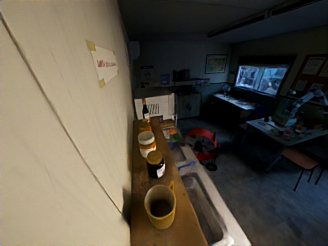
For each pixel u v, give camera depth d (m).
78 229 0.104
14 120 0.065
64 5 0.133
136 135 0.657
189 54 3.176
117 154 0.298
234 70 3.482
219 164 2.102
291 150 1.710
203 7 1.055
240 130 2.955
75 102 0.139
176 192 0.353
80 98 0.153
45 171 0.082
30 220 0.064
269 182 1.687
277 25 1.593
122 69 0.650
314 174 1.718
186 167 1.095
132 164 0.467
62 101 0.110
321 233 1.101
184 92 3.400
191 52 3.159
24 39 0.075
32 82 0.081
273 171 1.852
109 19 0.428
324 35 1.570
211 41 3.024
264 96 2.694
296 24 1.527
